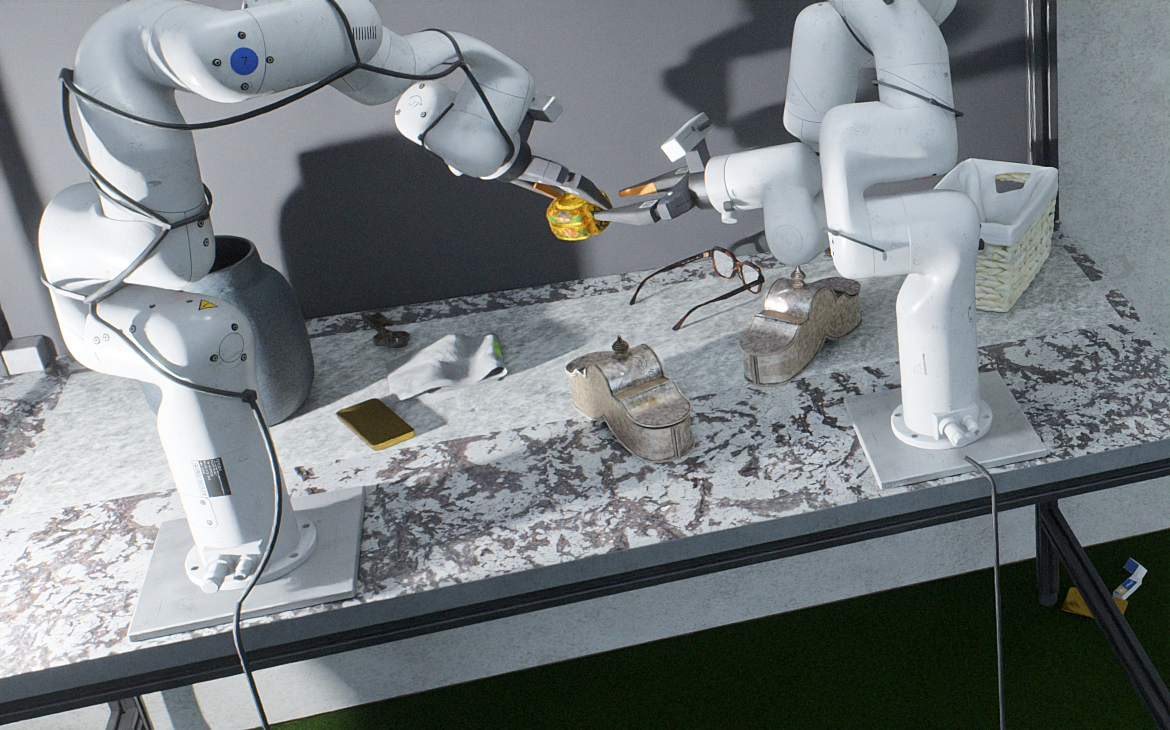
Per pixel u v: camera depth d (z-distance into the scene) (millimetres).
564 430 1884
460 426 1889
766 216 1909
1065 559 2621
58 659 1497
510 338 2093
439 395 1955
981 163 2317
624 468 1810
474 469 1805
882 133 1700
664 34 2149
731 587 2724
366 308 2160
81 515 1712
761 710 2562
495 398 1950
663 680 2625
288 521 1614
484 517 1718
